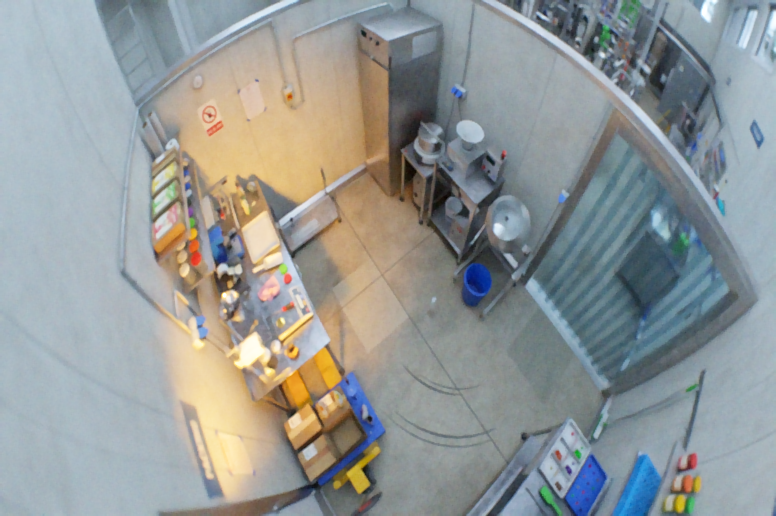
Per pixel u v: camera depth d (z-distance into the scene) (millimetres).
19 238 247
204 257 1724
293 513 1510
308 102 2838
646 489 978
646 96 6476
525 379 2815
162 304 1208
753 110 1174
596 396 2657
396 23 2484
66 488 205
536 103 2141
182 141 2056
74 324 470
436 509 2261
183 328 1365
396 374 2871
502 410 2679
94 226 729
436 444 2549
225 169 2582
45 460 171
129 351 760
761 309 653
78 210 620
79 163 661
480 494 2307
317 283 3332
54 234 441
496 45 2197
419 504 2287
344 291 3290
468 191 2724
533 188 2604
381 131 3173
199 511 711
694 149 3744
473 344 3011
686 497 648
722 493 434
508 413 2661
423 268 3435
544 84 1981
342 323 3115
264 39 2087
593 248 3593
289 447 2228
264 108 2515
